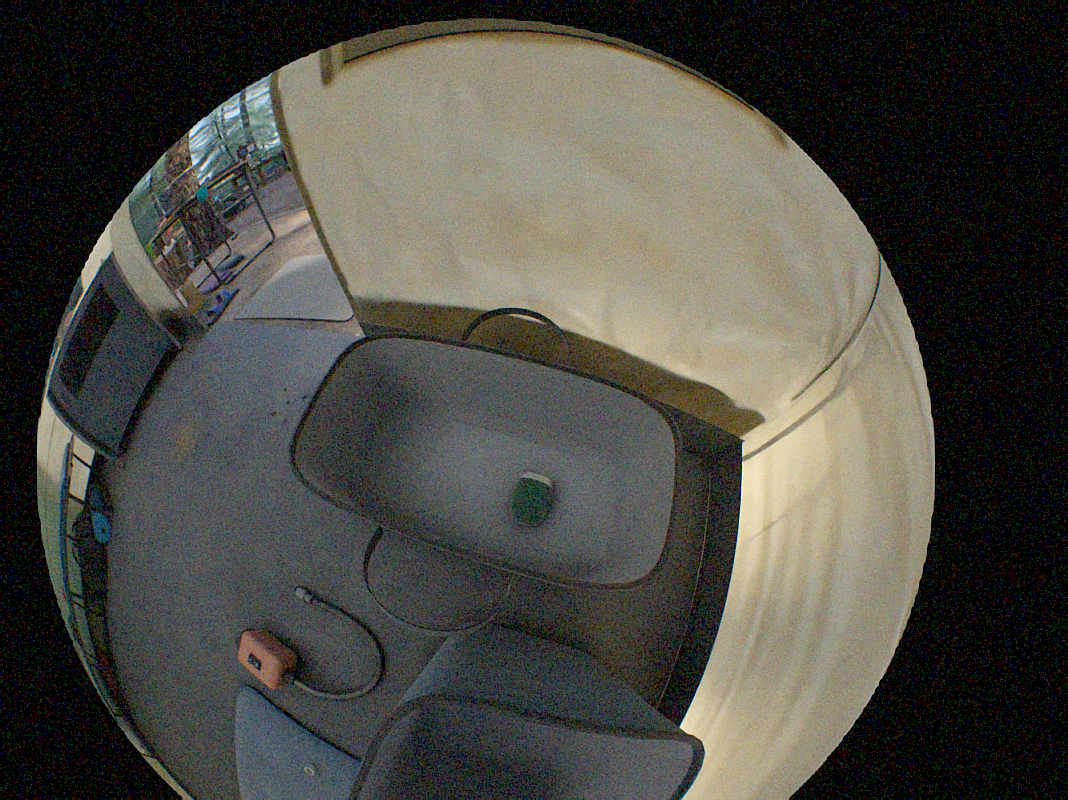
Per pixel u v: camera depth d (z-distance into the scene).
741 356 0.306
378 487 0.550
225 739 0.313
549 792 0.268
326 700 0.412
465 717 0.399
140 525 0.536
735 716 0.185
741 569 0.352
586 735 0.330
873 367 0.094
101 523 0.443
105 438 0.472
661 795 0.114
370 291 0.476
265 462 0.599
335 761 0.338
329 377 0.384
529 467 0.562
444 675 0.200
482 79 0.094
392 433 0.586
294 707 0.398
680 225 0.200
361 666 0.444
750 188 0.100
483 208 0.275
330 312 0.778
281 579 0.502
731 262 0.200
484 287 0.397
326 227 0.336
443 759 0.337
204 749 0.257
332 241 0.367
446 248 0.350
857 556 0.111
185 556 0.510
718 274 0.226
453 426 0.593
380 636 0.467
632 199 0.201
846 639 0.075
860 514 0.123
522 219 0.277
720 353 0.326
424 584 0.502
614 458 0.506
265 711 0.368
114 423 0.522
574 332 0.427
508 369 0.411
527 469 0.561
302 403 0.654
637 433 0.411
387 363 0.463
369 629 0.471
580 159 0.177
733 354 0.313
